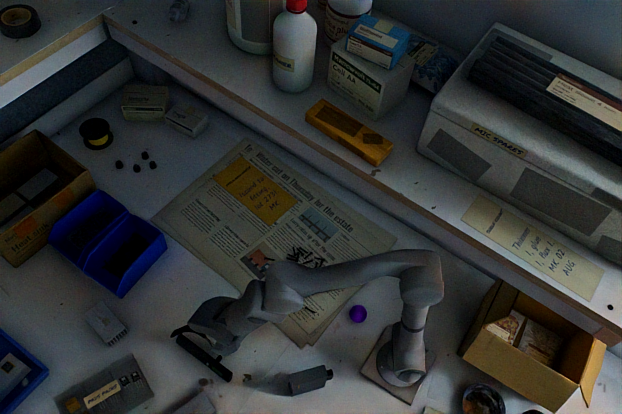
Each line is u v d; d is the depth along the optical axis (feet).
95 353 3.863
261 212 4.632
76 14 3.016
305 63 2.687
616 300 2.351
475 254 2.566
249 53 2.979
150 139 4.969
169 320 4.049
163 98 5.000
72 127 4.957
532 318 4.311
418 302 2.718
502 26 2.725
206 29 3.053
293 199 4.738
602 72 2.604
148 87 5.055
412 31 3.223
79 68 4.748
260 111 2.780
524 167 2.361
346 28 2.899
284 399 3.817
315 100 2.832
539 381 3.595
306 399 3.832
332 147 2.667
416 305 2.773
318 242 4.517
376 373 3.950
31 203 4.429
